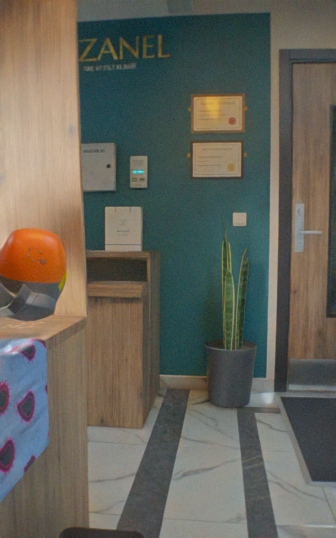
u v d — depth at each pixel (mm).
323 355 2976
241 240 2981
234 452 2140
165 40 2942
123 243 2942
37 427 980
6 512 840
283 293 2962
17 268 828
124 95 3001
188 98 2953
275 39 2859
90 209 3085
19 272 829
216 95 2924
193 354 3074
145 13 2944
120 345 2395
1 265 843
